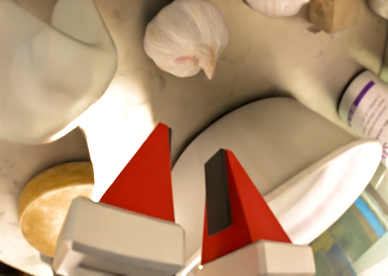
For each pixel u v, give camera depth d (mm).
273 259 66
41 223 206
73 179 198
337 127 217
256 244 69
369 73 301
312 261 74
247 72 229
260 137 210
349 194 304
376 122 275
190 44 141
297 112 231
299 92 278
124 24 159
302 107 247
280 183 171
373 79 292
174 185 254
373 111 278
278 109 235
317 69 266
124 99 197
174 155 261
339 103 334
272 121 220
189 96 221
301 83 269
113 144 221
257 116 231
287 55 234
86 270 51
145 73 190
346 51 267
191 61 148
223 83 226
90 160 222
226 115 247
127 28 162
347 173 297
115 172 244
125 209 59
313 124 212
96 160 224
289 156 185
